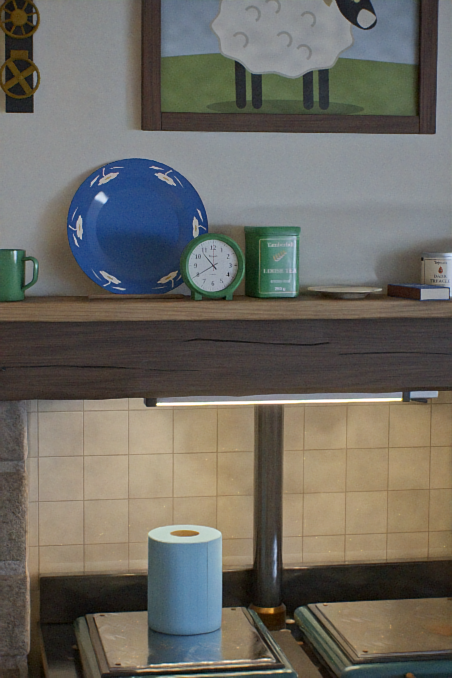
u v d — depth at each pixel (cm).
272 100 279.8
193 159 279.4
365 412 331.8
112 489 323.1
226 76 277.8
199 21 275.8
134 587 322.5
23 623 282.6
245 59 278.1
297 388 283.7
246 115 278.0
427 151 287.5
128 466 323.3
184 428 324.6
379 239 287.6
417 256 289.4
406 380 287.4
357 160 285.2
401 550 336.8
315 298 275.4
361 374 285.6
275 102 280.0
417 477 335.6
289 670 273.9
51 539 321.9
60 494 321.2
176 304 265.5
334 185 284.9
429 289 272.1
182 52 275.8
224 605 326.7
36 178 274.5
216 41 276.8
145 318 264.8
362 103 283.1
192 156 279.3
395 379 286.9
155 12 273.0
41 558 321.9
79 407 319.9
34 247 275.7
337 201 285.3
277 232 273.0
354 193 285.7
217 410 325.6
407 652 280.8
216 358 280.2
